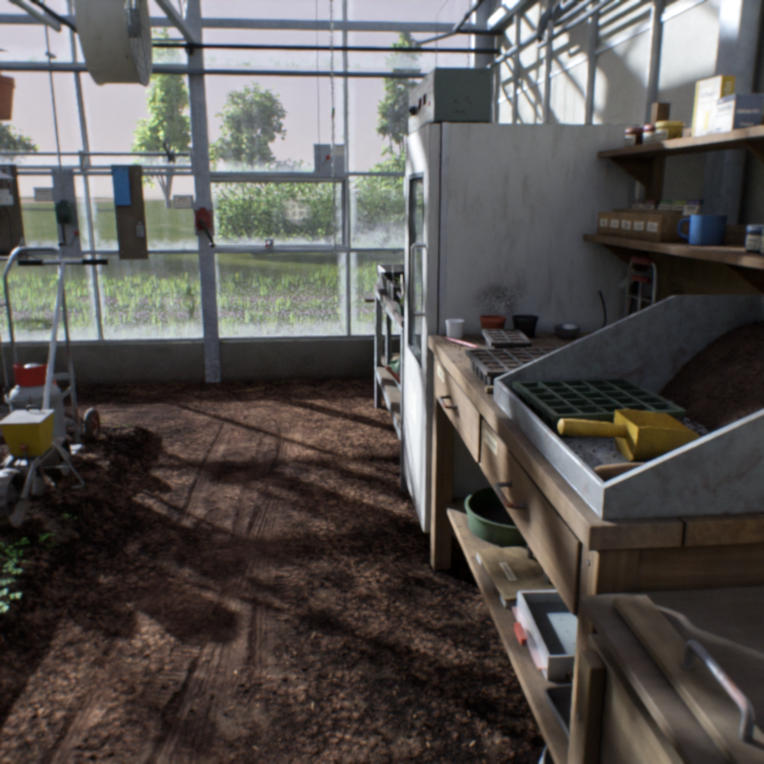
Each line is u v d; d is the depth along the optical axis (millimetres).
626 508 1079
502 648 2197
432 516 2642
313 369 5429
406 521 3062
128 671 2098
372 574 2625
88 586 2555
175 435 4174
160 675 2078
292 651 2188
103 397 4953
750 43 2042
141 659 2151
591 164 2462
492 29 4886
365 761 1760
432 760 1763
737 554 1115
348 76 4908
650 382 1731
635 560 1090
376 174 5150
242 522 3053
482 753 1784
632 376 1724
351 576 2613
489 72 2362
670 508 1086
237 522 3054
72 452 3601
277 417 4503
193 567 2684
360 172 5136
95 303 5214
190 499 3285
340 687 2027
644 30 2782
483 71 2360
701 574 1118
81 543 2811
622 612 999
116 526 3018
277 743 1819
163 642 2233
